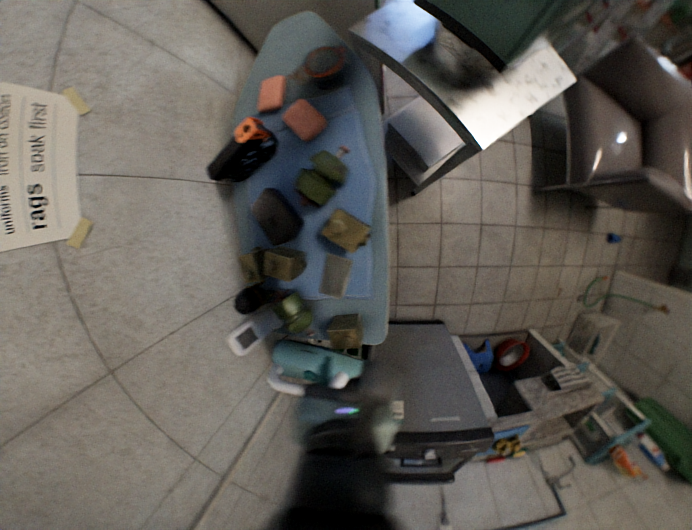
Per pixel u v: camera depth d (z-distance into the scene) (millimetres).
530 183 771
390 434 114
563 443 379
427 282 1153
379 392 89
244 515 226
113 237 144
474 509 321
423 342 980
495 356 1128
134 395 142
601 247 650
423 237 1079
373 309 379
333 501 53
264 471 383
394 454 445
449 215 998
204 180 309
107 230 134
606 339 633
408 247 1121
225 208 383
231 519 185
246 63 322
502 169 811
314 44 229
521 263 934
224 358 362
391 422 118
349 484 62
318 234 358
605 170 296
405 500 469
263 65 264
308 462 74
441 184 956
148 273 205
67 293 80
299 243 373
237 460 294
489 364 990
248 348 343
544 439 424
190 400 243
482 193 899
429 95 251
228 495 221
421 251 1107
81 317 95
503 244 944
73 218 85
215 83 258
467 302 1117
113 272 146
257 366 482
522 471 384
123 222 158
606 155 265
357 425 92
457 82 211
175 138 217
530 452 456
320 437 96
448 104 233
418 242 1096
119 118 109
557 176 680
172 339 239
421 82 233
